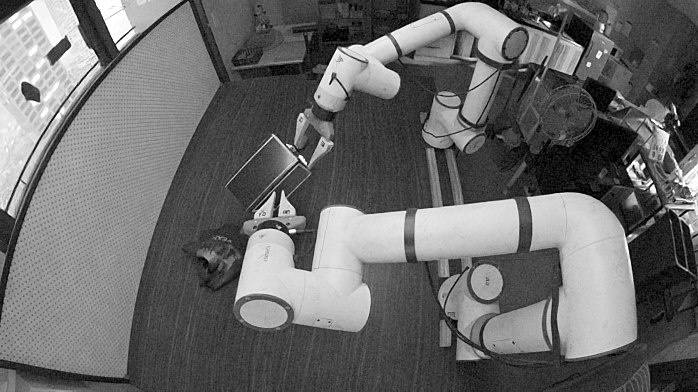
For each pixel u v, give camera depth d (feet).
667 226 2.712
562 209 0.887
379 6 9.277
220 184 3.616
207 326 2.649
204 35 3.863
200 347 2.521
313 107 2.083
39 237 1.324
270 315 1.054
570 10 6.641
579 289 0.730
